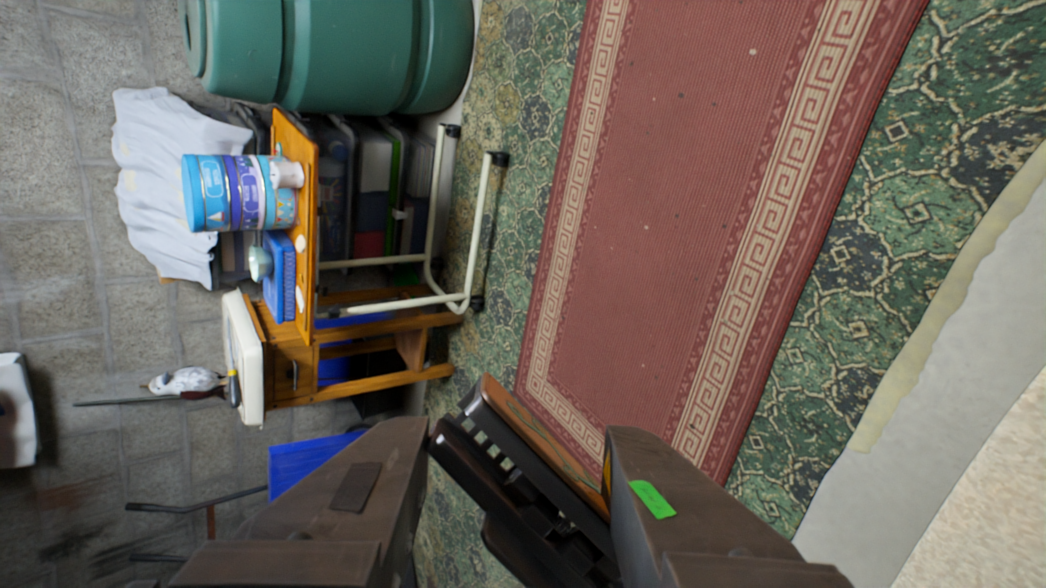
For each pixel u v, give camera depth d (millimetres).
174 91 2115
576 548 180
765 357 1218
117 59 2000
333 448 2808
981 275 921
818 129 1082
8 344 2221
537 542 178
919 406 1007
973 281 930
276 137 1833
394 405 2911
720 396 1321
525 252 1899
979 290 925
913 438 1020
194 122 1844
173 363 2555
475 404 179
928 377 991
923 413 1004
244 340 1899
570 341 1745
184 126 1847
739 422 1288
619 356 1577
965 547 259
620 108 1480
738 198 1231
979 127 902
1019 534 246
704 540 137
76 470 2554
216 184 1579
